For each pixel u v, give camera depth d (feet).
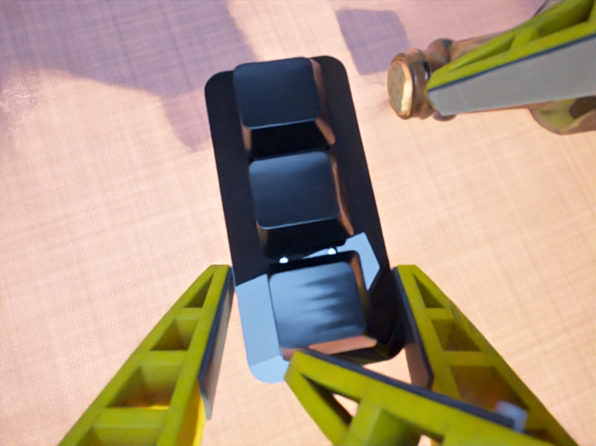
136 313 0.505
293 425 0.491
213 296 0.294
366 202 0.300
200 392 0.239
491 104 0.262
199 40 0.600
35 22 0.583
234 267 0.291
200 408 0.239
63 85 0.565
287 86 0.267
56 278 0.506
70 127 0.552
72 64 0.573
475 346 0.252
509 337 0.539
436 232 0.563
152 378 0.245
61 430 0.468
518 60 0.232
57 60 0.573
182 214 0.538
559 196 0.593
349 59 0.615
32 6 0.589
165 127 0.564
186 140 0.562
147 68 0.582
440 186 0.580
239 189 0.300
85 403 0.477
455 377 0.242
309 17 0.626
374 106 0.600
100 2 0.600
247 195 0.299
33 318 0.493
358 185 0.302
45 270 0.507
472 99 0.266
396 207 0.567
